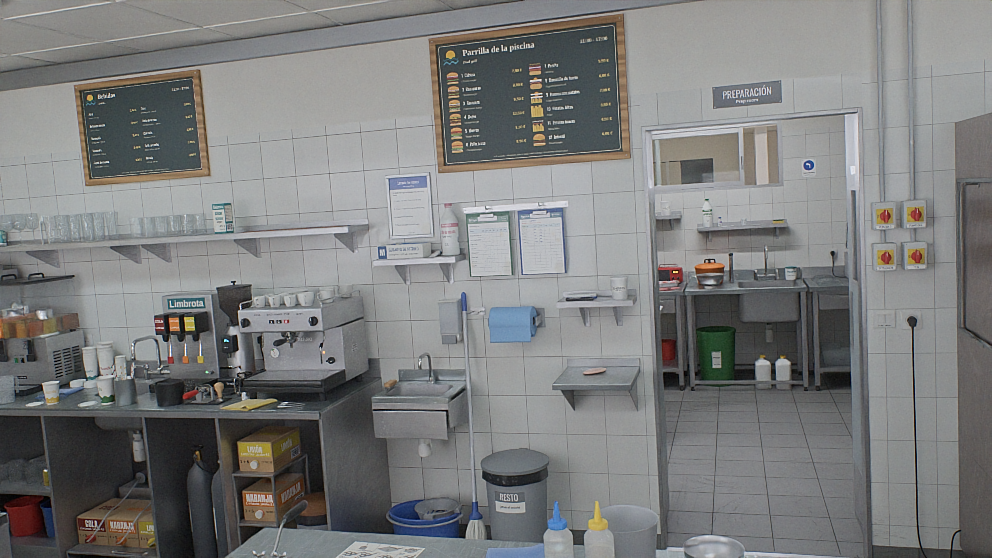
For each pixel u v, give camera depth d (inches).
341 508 152.74
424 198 164.60
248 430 162.23
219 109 175.75
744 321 278.34
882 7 138.04
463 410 161.20
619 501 160.53
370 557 83.28
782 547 158.33
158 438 161.21
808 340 293.62
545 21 154.12
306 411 146.51
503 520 151.90
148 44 171.15
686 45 147.52
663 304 283.98
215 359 173.42
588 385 144.34
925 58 137.10
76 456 172.39
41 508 172.65
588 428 160.63
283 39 167.53
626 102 150.58
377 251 169.04
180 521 166.62
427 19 158.50
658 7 148.14
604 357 158.13
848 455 207.93
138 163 182.32
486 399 165.96
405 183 165.38
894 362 143.68
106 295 189.46
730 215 299.42
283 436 159.14
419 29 159.17
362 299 168.20
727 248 301.03
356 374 164.29
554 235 156.61
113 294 188.87
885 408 144.94
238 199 176.84
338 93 167.59
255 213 176.06
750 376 299.56
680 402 269.88
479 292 163.80
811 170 289.84
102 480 179.15
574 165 155.57
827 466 201.02
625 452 159.08
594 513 70.83
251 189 175.67
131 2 137.86
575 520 163.53
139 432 176.19
